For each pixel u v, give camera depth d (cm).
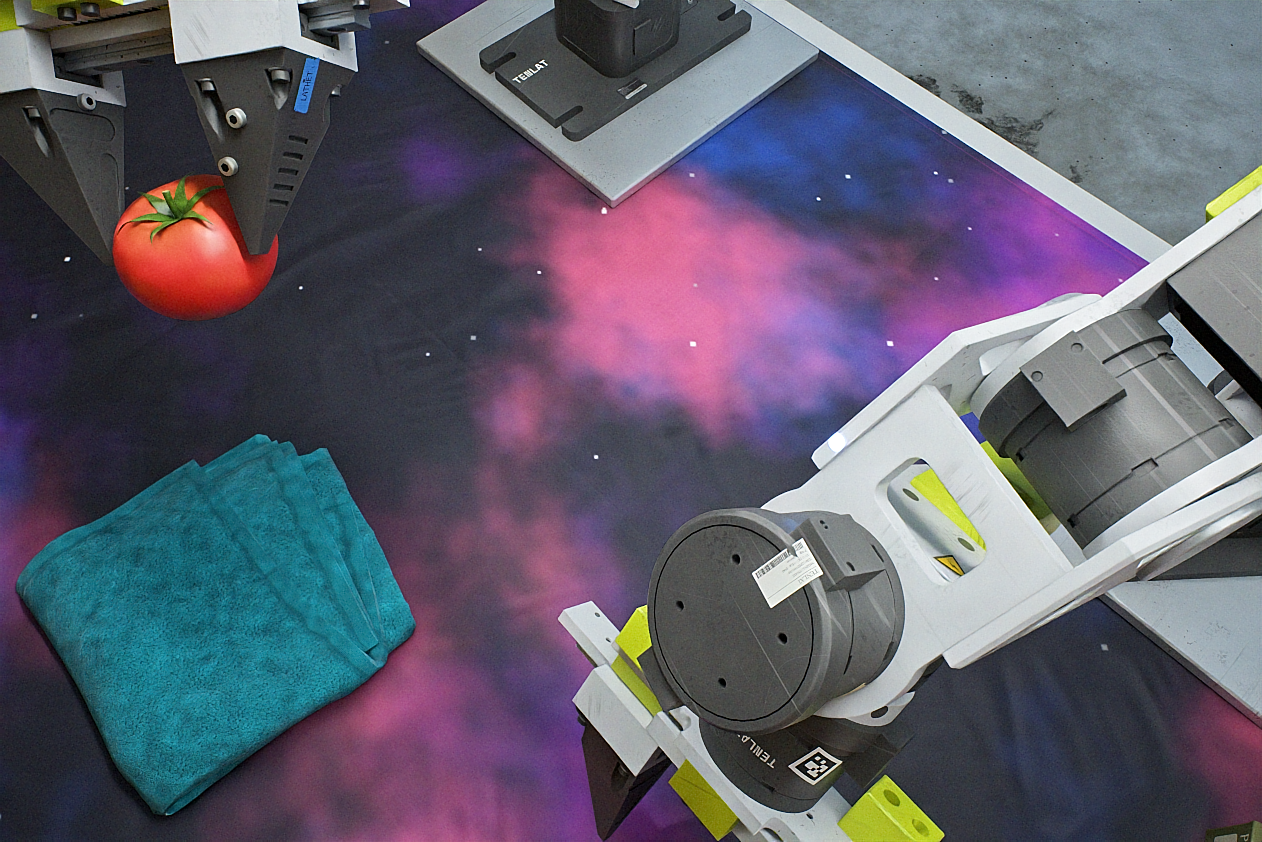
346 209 73.6
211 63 30.2
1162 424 26.3
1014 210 74.0
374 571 57.5
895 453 27.9
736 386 66.0
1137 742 54.6
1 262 70.8
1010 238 72.6
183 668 52.9
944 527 31.0
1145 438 26.3
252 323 68.3
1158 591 57.8
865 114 79.0
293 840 51.7
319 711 55.1
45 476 62.3
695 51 79.4
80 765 53.5
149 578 55.5
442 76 80.8
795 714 24.4
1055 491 28.3
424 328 68.2
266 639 53.8
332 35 31.7
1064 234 72.9
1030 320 27.7
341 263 71.0
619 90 77.1
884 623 26.6
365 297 69.5
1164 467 25.9
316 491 60.2
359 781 53.2
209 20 29.8
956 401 30.2
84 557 56.2
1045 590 24.7
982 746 54.4
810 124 78.4
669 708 27.4
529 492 62.0
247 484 59.4
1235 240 26.8
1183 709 55.5
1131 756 54.2
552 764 53.7
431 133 77.6
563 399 65.4
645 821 52.3
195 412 64.7
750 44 81.4
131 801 52.6
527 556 59.8
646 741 38.2
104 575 55.5
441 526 60.7
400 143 77.0
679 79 79.2
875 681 28.1
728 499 61.8
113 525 57.8
